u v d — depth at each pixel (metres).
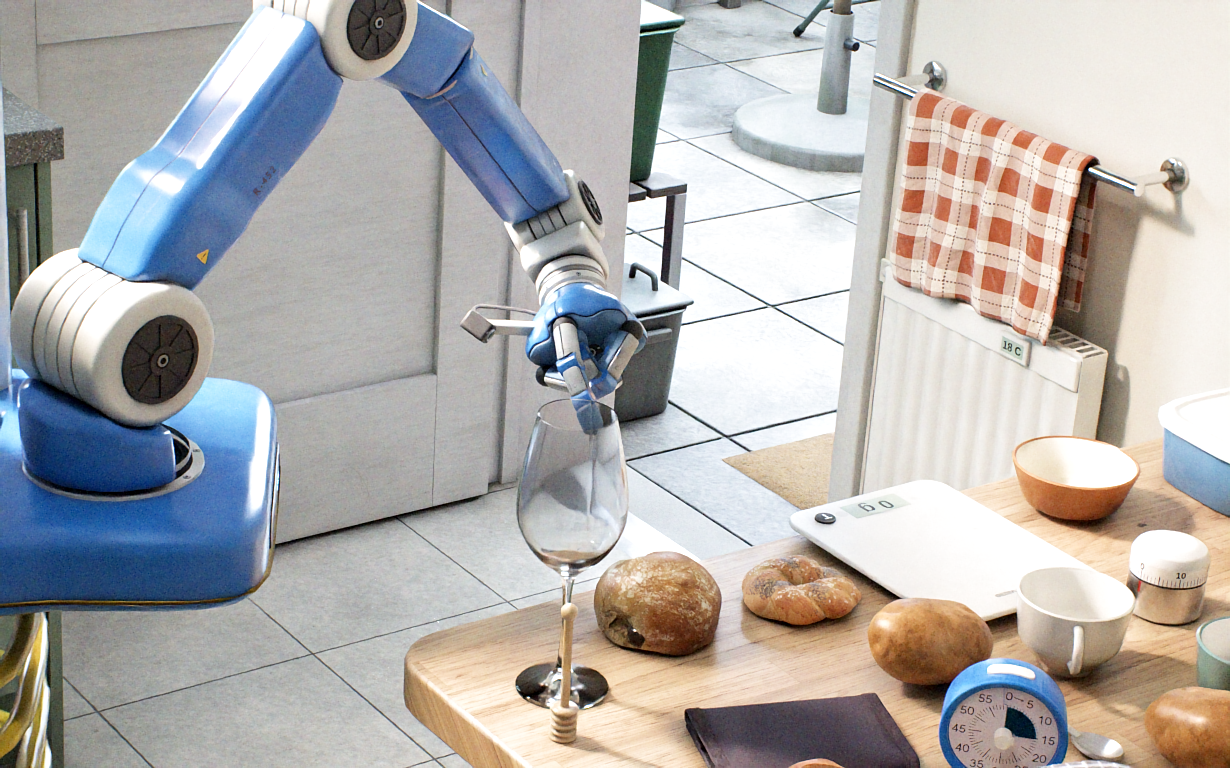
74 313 2.014
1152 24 3.022
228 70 2.083
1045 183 3.077
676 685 2.058
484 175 2.296
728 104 6.427
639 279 4.753
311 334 4.095
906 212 3.278
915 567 2.224
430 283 4.189
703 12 7.144
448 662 2.068
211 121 2.062
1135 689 2.098
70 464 2.038
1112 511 2.354
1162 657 2.148
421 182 4.108
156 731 3.681
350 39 2.082
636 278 4.757
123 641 3.900
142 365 2.019
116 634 3.917
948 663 2.042
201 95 2.082
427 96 2.192
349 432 4.189
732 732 1.967
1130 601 2.100
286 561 4.156
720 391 4.860
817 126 6.092
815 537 2.264
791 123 6.111
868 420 3.563
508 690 2.035
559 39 4.196
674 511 4.401
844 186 5.931
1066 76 3.145
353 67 2.098
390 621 4.002
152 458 2.046
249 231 3.963
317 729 3.710
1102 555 2.307
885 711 2.013
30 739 2.199
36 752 2.186
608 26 4.242
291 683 3.819
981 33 3.248
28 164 3.192
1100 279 3.162
